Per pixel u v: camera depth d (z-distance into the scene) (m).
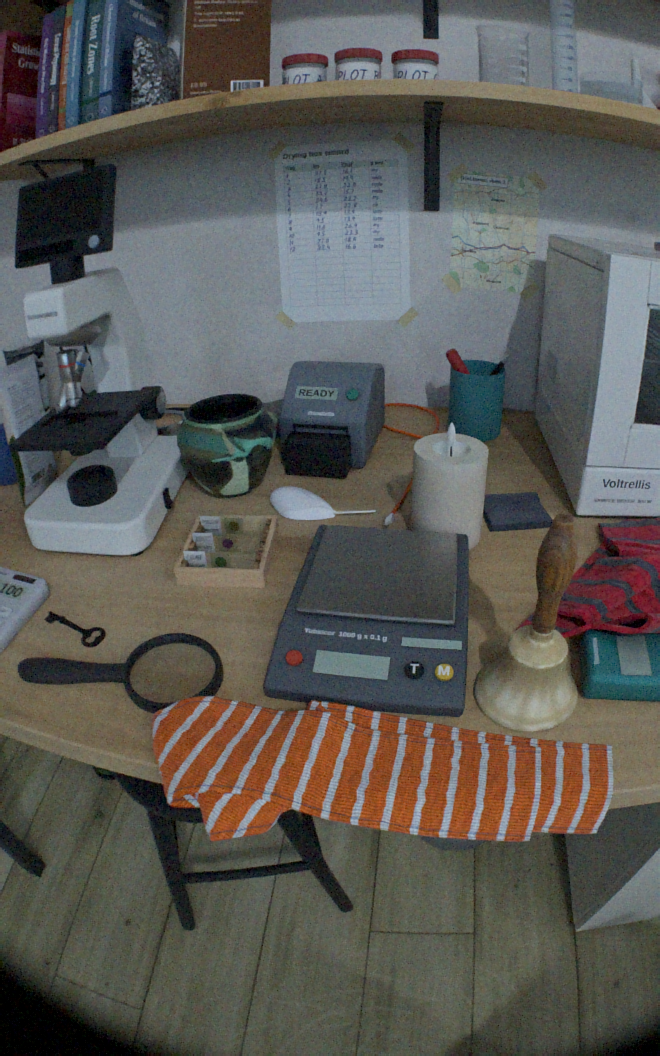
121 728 0.364
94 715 0.371
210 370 0.961
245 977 0.661
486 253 0.835
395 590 0.467
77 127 0.553
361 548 0.521
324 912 0.808
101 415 0.558
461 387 0.787
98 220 0.461
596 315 0.540
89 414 0.559
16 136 0.630
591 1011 0.561
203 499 0.671
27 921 0.653
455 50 0.678
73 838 0.874
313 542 0.541
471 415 0.797
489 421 0.802
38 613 0.469
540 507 0.646
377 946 0.742
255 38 0.593
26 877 0.750
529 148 0.747
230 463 0.615
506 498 0.658
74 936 0.660
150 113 0.548
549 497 0.674
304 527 0.618
